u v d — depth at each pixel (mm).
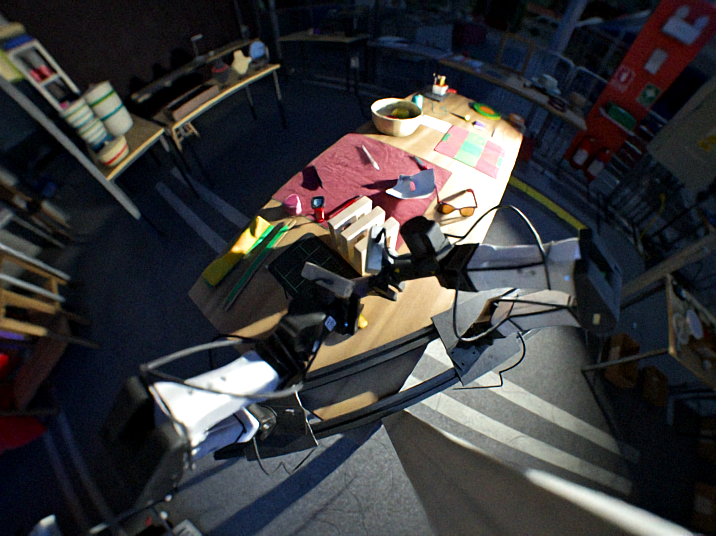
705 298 1528
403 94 2679
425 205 835
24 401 623
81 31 938
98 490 680
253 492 907
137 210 1285
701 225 1332
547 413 1148
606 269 244
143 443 142
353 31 2044
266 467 995
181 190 1877
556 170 2193
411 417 458
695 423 918
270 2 2457
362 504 932
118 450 120
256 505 869
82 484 665
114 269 1470
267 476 969
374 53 2433
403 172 905
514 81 1659
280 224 784
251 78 1481
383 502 941
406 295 691
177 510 755
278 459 1028
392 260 494
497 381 1262
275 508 876
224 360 1258
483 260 372
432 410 1197
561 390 1209
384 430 1145
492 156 996
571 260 247
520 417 1153
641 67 932
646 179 1456
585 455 976
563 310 296
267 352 352
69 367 1019
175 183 1929
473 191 815
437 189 873
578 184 2135
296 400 514
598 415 1095
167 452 125
